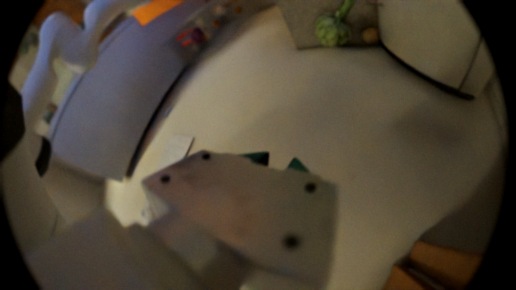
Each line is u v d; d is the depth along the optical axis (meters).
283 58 0.428
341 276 0.144
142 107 0.784
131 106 0.721
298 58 0.392
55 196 0.662
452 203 0.079
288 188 0.076
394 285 0.073
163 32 0.736
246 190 0.075
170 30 0.770
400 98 0.194
